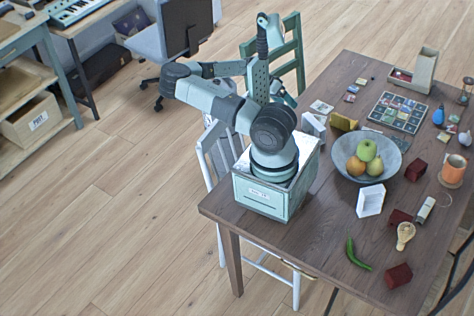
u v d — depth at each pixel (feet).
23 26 8.160
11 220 8.741
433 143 5.979
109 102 11.074
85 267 7.894
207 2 9.223
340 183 5.638
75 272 7.833
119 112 10.773
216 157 8.742
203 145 5.751
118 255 8.030
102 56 11.894
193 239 8.162
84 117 10.762
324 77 7.123
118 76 11.806
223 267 7.715
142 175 9.320
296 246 5.070
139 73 11.811
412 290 4.564
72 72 11.508
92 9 9.210
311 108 6.637
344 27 12.650
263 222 5.330
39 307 7.379
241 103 4.548
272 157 4.561
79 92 11.065
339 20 12.933
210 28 9.752
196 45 9.617
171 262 7.863
